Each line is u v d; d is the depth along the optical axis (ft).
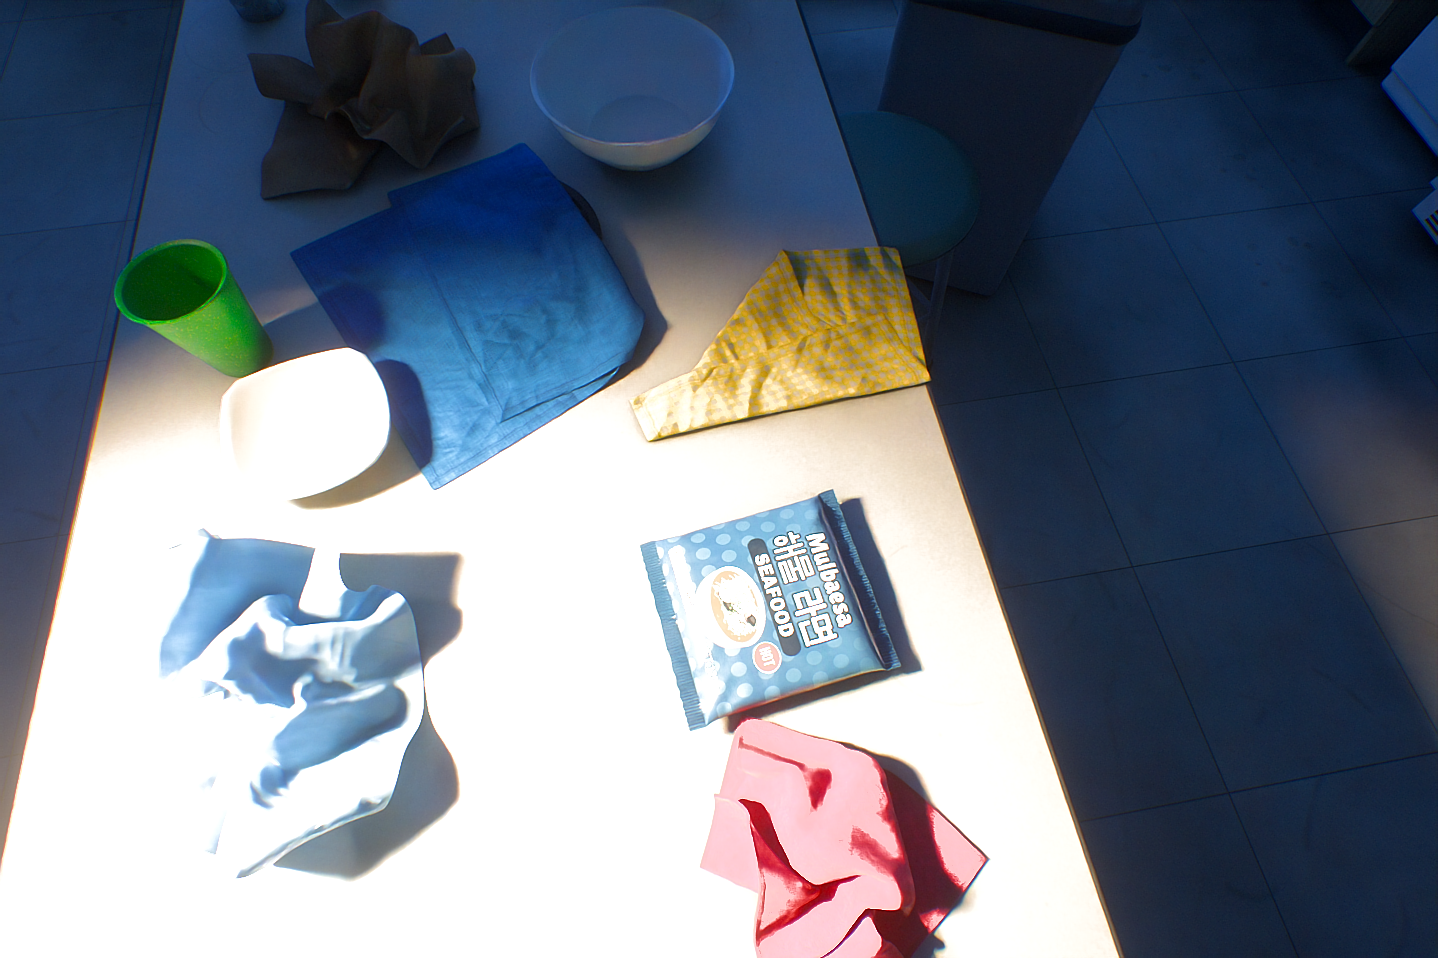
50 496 4.733
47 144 6.043
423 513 2.012
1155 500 4.777
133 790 1.716
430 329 2.220
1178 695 4.262
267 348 2.178
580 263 2.274
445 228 2.345
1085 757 4.116
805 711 1.801
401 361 2.212
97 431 2.110
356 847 1.669
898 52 4.059
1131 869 3.885
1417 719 4.215
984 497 4.777
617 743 1.767
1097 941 1.603
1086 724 4.191
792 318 2.285
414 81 2.477
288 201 2.482
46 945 1.586
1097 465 4.880
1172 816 3.993
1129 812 4.000
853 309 2.306
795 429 2.130
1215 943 3.748
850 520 2.012
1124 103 6.340
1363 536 4.683
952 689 1.825
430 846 1.671
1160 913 3.801
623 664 1.845
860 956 1.500
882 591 1.929
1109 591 4.519
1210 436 4.978
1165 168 6.021
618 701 1.808
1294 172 6.012
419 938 1.596
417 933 1.600
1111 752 4.129
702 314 2.298
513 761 1.748
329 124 2.387
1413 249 5.679
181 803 1.705
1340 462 4.903
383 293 2.295
